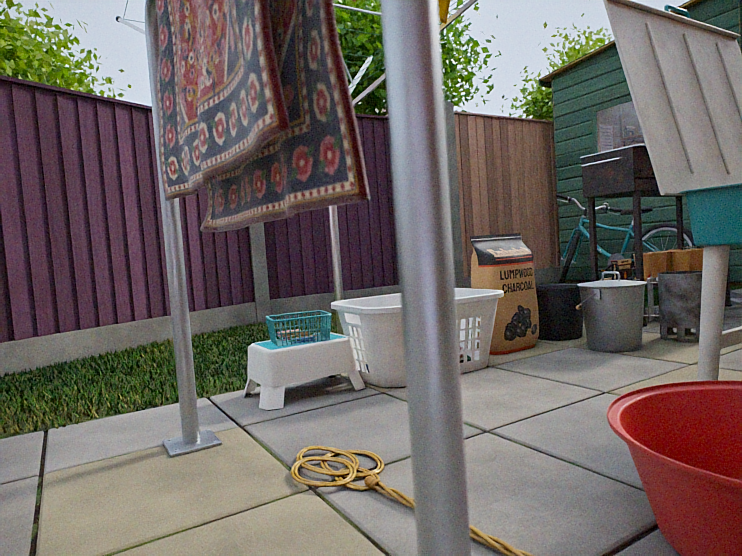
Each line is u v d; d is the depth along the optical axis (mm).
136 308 2849
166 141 999
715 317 1269
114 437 1364
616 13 1399
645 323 2417
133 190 2858
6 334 2340
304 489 989
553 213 5176
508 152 4844
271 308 3635
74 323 2584
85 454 1254
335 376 1853
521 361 1891
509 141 4836
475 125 4627
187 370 1244
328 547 782
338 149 573
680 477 632
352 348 1666
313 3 579
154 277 2946
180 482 1053
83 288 2620
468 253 4591
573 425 1215
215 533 846
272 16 670
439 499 377
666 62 1473
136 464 1165
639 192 2380
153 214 2955
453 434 377
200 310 3214
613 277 2599
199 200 3206
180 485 1039
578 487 914
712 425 895
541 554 728
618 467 981
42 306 2462
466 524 387
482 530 800
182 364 1239
